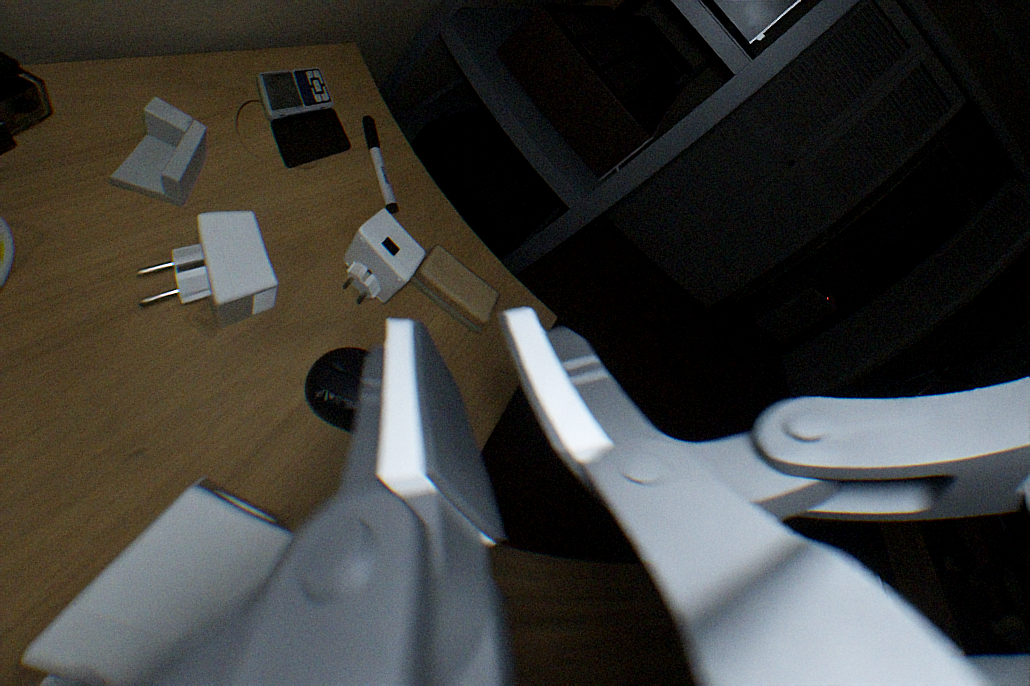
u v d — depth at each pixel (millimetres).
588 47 647
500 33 663
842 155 1858
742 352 1690
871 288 2399
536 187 775
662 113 732
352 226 215
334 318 110
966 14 1816
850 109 1855
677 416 963
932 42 1848
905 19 1860
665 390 1076
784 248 1853
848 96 1877
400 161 349
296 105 212
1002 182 2318
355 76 351
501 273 369
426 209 339
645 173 529
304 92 235
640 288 1588
